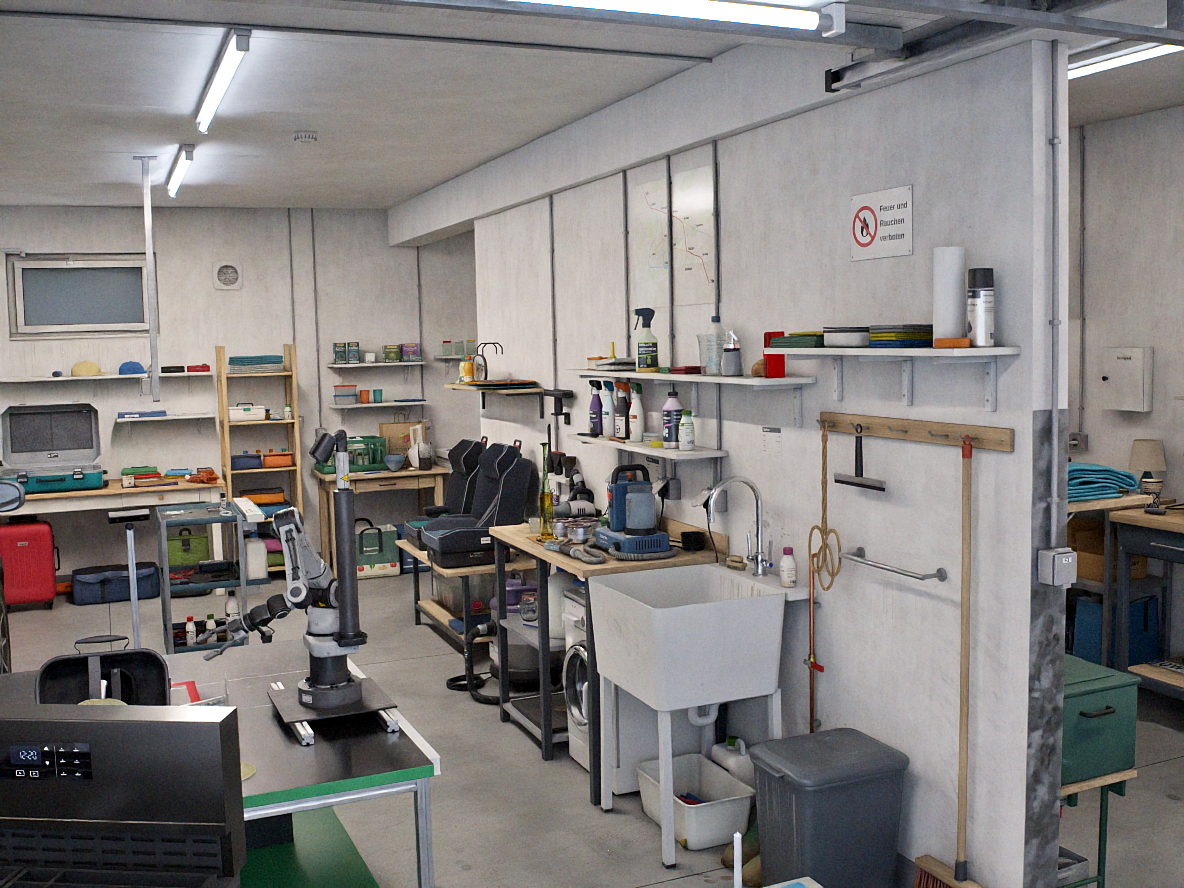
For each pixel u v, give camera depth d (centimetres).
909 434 333.6
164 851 193.1
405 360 875.9
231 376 811.4
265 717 308.9
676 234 463.0
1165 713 503.1
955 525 320.3
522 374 640.5
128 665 279.7
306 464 874.5
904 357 332.0
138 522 830.4
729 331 429.4
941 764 330.7
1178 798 411.5
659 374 435.5
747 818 390.2
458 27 368.0
